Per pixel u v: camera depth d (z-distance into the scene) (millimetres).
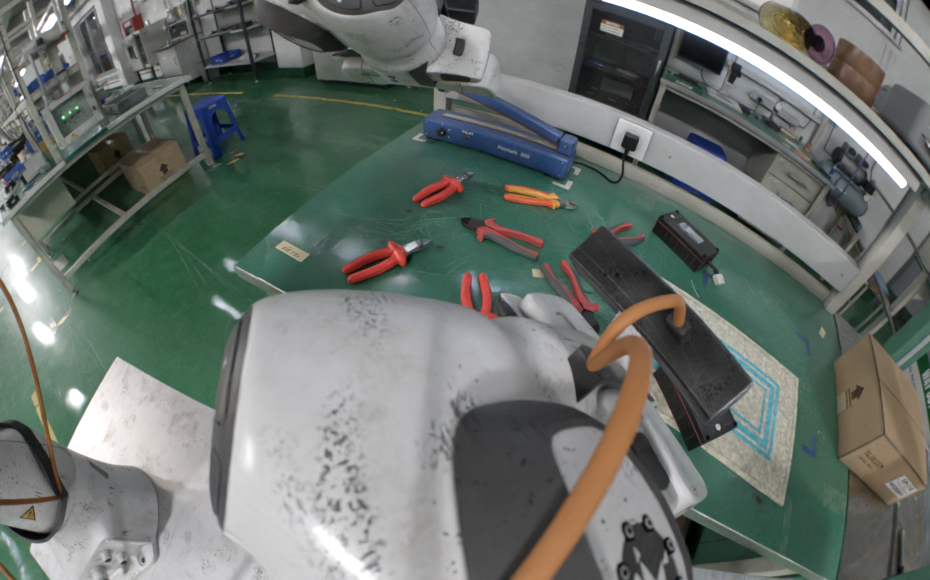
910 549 268
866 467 368
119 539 303
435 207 694
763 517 395
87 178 2589
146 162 1913
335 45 241
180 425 445
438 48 268
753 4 251
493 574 67
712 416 139
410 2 177
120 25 3324
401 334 100
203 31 3249
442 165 776
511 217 683
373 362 90
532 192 710
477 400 103
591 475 55
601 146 2395
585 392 139
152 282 1691
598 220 691
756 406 481
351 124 2478
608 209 714
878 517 343
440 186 711
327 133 2412
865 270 451
